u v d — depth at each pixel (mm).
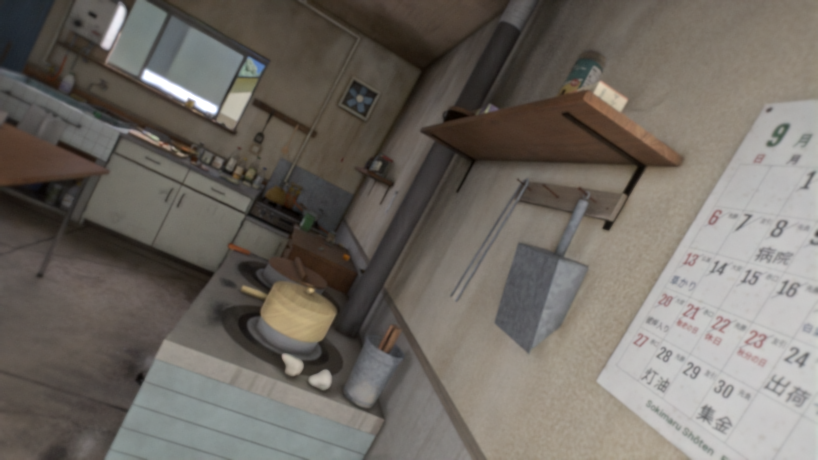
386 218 2671
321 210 4263
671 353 646
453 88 2681
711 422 557
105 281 2715
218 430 1283
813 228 555
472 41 2817
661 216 782
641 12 1157
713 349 595
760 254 598
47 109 3111
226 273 1932
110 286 2688
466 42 2966
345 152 4209
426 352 1360
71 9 3385
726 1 889
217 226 3535
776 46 732
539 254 917
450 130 1467
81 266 2741
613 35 1233
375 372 1376
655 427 617
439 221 1800
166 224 3449
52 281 2423
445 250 1600
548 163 1226
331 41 3987
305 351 1539
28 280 2320
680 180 782
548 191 1127
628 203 871
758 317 564
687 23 967
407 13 3136
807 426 472
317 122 4099
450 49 3370
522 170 1348
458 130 1407
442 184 1992
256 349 1410
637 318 726
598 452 680
